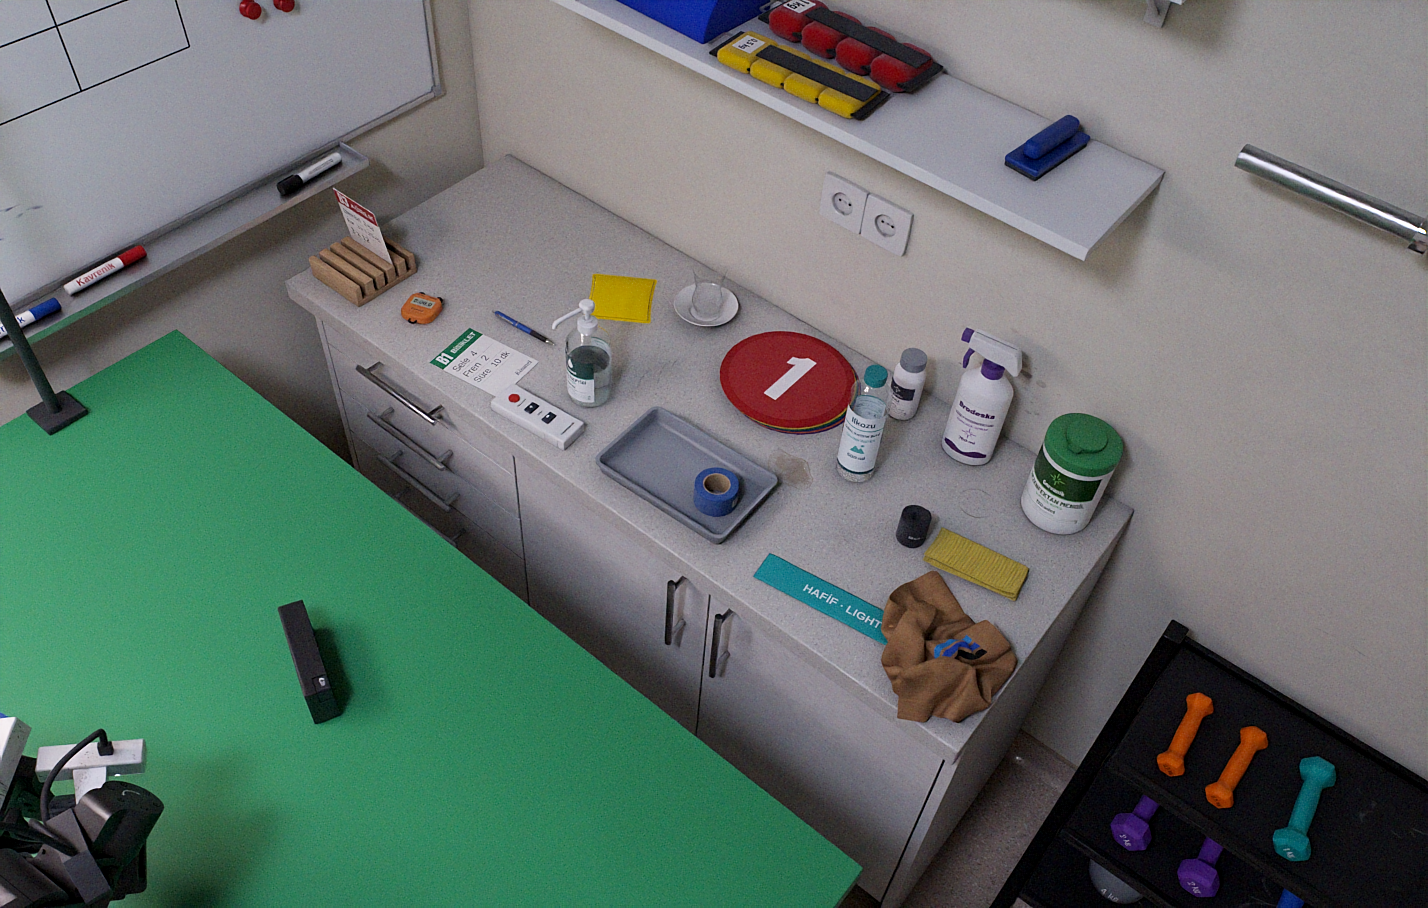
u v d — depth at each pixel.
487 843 1.330
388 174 2.239
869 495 1.816
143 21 1.683
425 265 2.109
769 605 1.664
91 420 1.712
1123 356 1.687
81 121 1.684
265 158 1.975
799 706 1.820
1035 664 1.820
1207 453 1.690
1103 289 1.644
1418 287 1.366
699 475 1.764
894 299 1.912
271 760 1.379
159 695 1.425
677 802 1.379
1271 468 1.635
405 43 2.092
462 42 2.219
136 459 1.669
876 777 1.792
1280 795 1.674
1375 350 1.442
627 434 1.832
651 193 2.151
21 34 1.557
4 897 0.940
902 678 1.517
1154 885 1.818
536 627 1.528
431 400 2.042
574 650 1.509
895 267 1.871
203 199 1.918
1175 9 1.362
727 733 2.044
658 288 2.112
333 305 2.021
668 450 1.846
